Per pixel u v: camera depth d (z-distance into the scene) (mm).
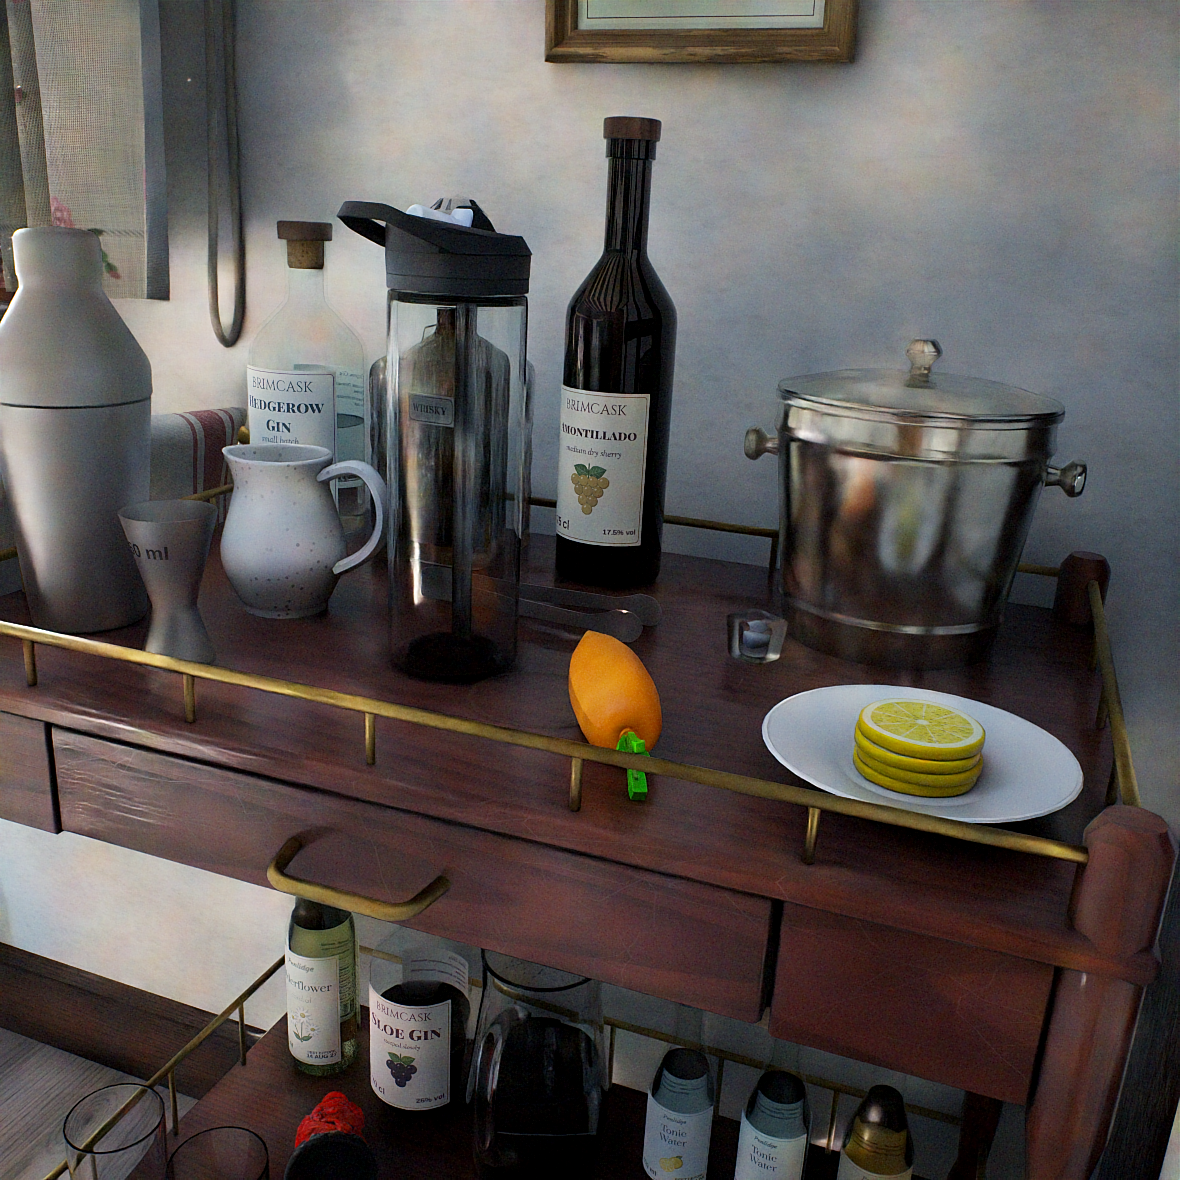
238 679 535
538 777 518
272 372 825
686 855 466
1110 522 811
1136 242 758
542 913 508
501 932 519
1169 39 721
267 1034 1096
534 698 605
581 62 849
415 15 891
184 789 566
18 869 1340
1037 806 477
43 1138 1260
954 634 663
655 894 484
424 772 517
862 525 646
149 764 570
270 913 1211
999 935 425
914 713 531
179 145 998
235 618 701
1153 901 406
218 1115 994
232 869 569
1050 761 522
